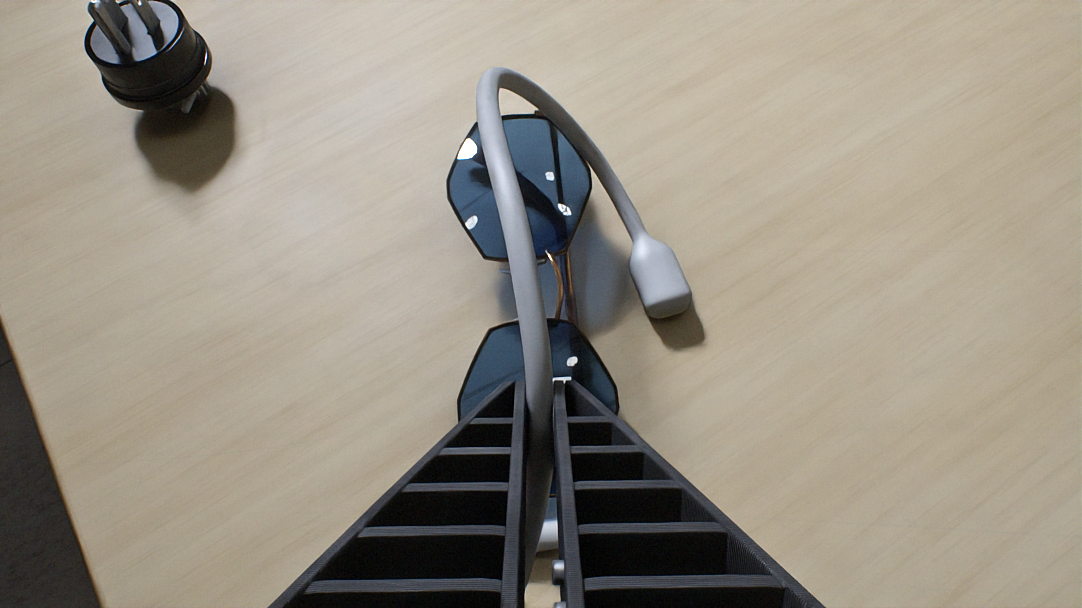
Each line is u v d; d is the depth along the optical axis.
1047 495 0.223
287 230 0.281
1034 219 0.266
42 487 1.185
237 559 0.228
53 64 0.328
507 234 0.159
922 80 0.297
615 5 0.325
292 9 0.335
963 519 0.221
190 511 0.235
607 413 0.149
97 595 0.228
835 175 0.279
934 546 0.218
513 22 0.324
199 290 0.272
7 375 1.278
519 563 0.104
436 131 0.299
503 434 0.147
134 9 0.290
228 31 0.331
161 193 0.293
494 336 0.234
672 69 0.307
